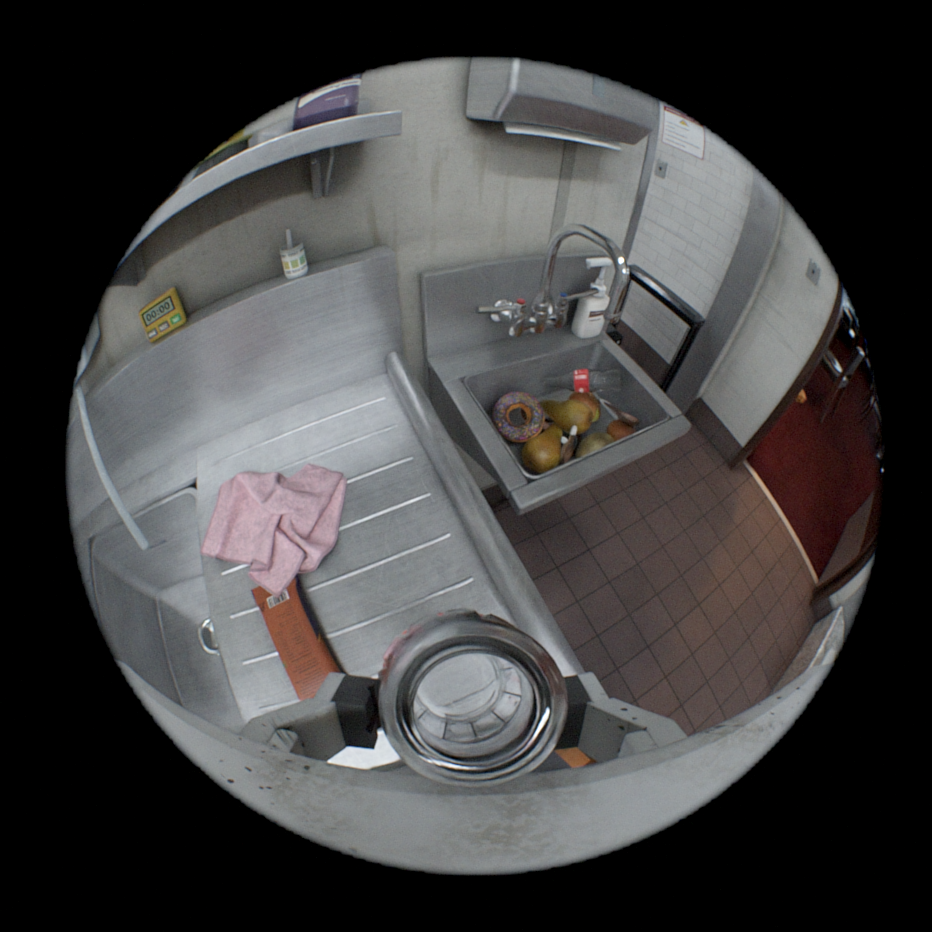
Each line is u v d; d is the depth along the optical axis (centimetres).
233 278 42.1
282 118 23.4
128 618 47.6
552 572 137.7
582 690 8.4
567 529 148.1
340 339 56.6
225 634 39.3
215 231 34.1
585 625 126.1
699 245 133.6
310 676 36.1
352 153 35.6
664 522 151.3
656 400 71.0
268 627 39.0
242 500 50.0
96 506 45.7
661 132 103.7
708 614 127.0
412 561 48.2
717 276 133.6
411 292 61.4
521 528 147.5
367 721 7.6
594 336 81.4
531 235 61.3
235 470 54.0
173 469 53.1
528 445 71.4
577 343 79.2
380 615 43.6
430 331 68.2
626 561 140.8
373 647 41.4
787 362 116.3
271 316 46.6
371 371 65.5
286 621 39.6
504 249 61.8
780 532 149.1
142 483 50.7
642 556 142.1
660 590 133.7
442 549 49.4
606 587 134.6
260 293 42.7
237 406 55.3
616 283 46.1
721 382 159.3
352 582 45.9
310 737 6.6
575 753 87.1
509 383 77.8
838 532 148.2
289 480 51.3
